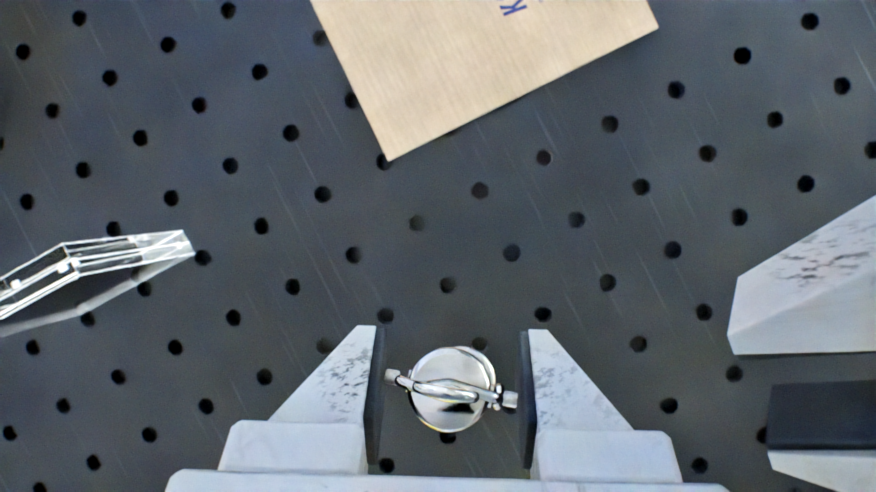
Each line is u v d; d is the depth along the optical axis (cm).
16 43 53.3
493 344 52.2
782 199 50.2
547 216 51.4
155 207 53.3
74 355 54.5
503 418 52.5
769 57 49.6
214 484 10.3
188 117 52.7
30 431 55.2
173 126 52.8
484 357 20.4
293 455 11.8
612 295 51.4
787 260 10.8
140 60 52.7
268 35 51.9
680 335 51.3
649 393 51.7
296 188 52.5
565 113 50.8
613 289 51.4
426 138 51.2
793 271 10.4
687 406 51.6
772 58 49.6
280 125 52.3
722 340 51.1
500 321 52.1
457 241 51.9
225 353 53.7
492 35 50.4
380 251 52.4
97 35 52.8
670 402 52.8
